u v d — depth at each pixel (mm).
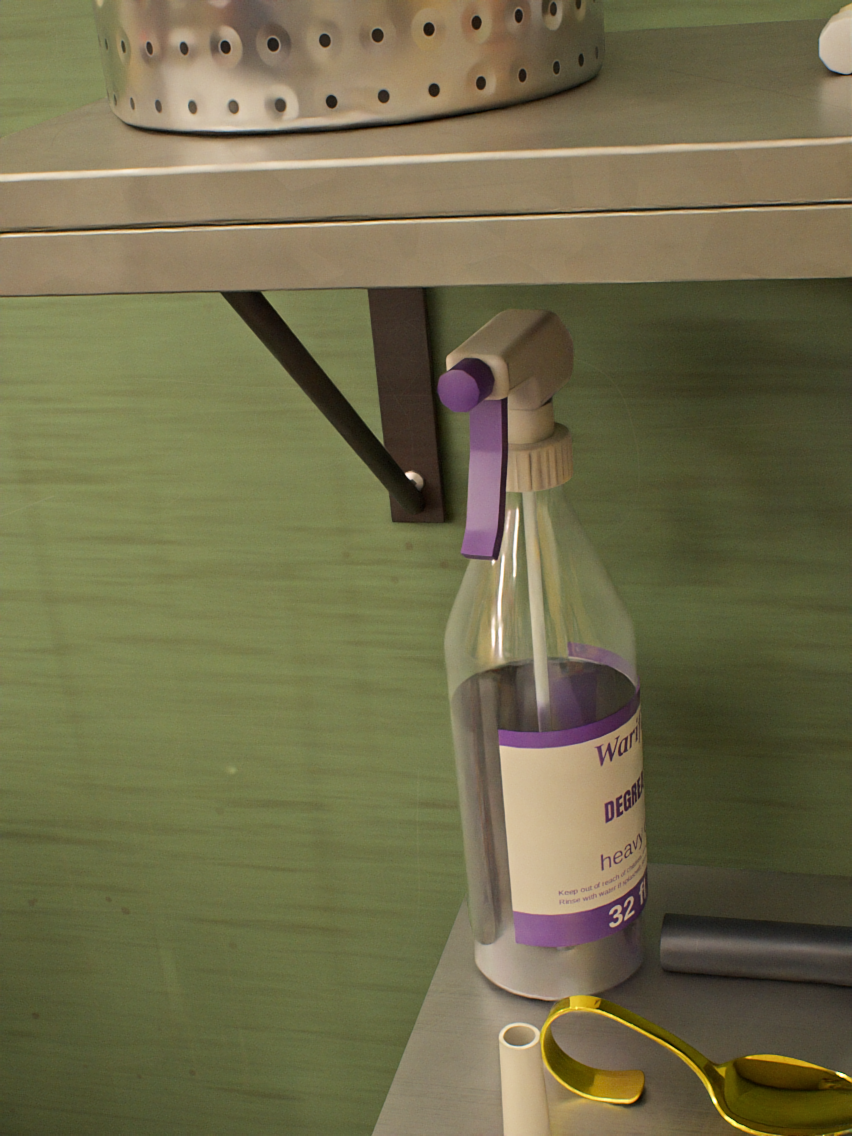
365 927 836
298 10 447
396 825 804
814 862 756
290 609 767
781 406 669
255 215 435
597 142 412
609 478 700
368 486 730
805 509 685
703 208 407
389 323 688
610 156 406
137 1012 899
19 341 742
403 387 699
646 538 708
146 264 448
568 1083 634
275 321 535
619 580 719
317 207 430
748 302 654
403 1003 851
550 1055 636
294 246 436
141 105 485
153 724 814
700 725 740
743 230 406
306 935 847
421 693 769
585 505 708
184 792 827
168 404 737
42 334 737
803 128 405
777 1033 657
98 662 806
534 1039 515
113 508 767
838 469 674
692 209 407
